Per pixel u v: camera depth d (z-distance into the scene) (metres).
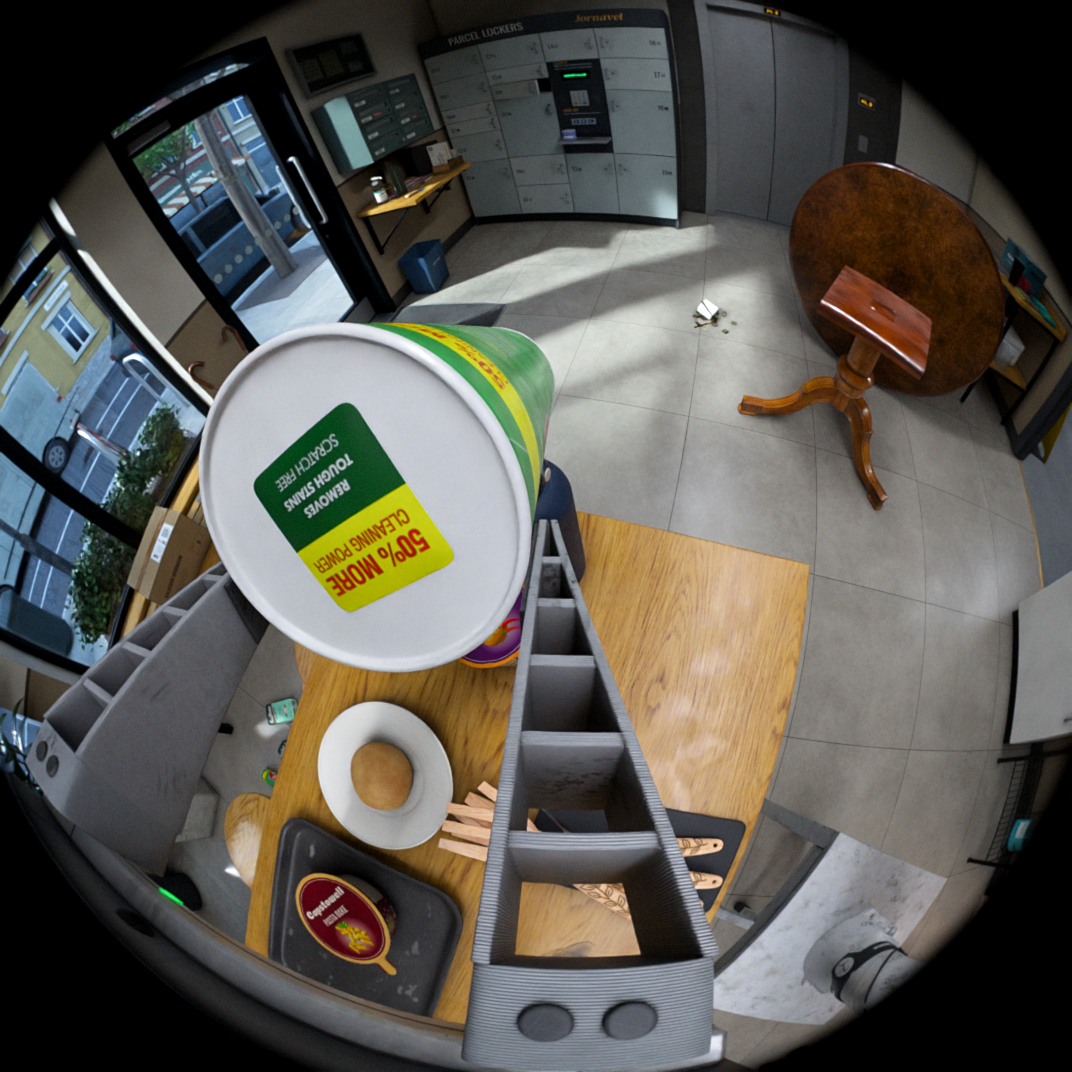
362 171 1.703
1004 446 1.272
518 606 0.387
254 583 0.075
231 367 1.513
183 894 0.915
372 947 0.279
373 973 0.290
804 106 1.292
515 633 0.377
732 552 0.476
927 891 0.254
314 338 0.053
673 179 2.070
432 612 0.074
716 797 0.361
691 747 0.392
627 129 1.801
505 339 0.129
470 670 0.474
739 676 0.414
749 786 0.357
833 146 1.445
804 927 0.327
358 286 2.275
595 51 1.248
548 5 1.051
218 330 1.367
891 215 0.908
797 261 1.497
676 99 1.570
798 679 1.182
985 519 1.177
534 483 0.074
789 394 1.669
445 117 1.944
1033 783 0.469
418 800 0.408
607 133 1.878
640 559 0.495
